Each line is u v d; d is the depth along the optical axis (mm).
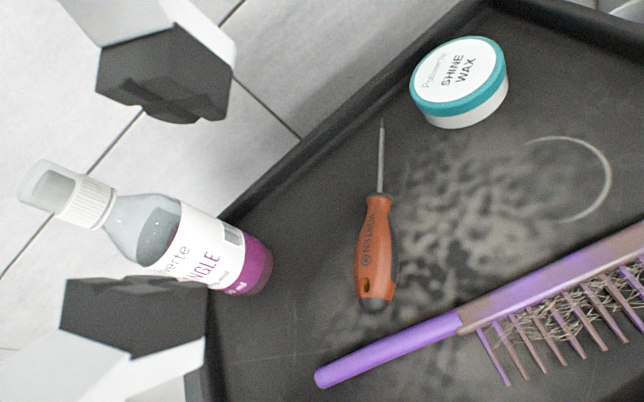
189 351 55
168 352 50
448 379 169
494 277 177
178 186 432
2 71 282
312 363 218
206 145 406
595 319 142
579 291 152
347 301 222
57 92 309
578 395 137
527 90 210
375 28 377
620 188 159
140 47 52
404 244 216
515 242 178
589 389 136
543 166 185
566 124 187
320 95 413
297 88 396
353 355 191
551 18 207
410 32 395
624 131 168
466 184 208
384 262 193
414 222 218
